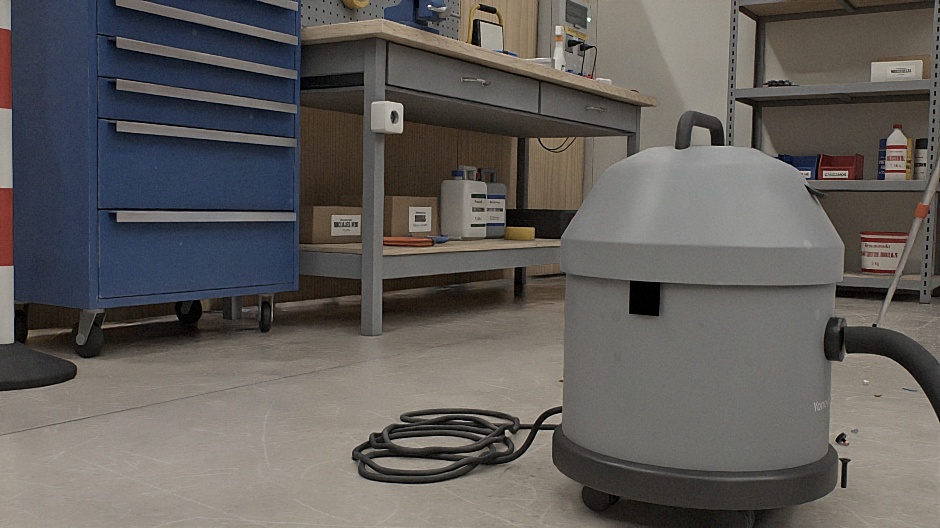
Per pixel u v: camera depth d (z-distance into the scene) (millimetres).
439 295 3900
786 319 1035
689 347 1030
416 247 2870
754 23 4744
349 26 2589
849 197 4533
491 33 3784
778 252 1016
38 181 2194
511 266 3314
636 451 1061
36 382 1848
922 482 1319
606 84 3742
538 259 3480
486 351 2425
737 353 1024
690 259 1016
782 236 1024
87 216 2099
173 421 1591
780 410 1040
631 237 1050
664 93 5019
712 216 1027
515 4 4554
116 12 2128
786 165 1103
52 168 2162
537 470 1340
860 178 4323
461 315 3207
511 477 1303
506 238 3659
